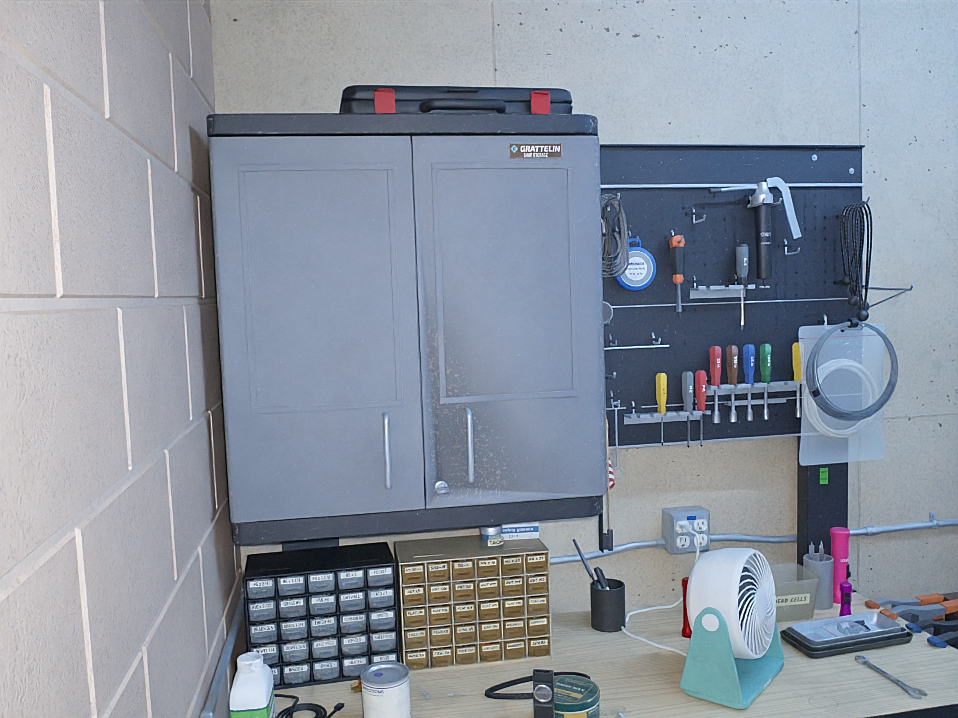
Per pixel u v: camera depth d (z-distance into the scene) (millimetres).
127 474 953
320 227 1494
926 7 2066
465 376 1560
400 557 1702
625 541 2037
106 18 928
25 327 650
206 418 1502
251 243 1476
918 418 2150
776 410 1992
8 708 578
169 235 1241
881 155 2075
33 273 673
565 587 2019
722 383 1962
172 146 1293
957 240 2130
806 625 1789
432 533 1953
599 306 1596
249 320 1484
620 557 2038
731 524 2082
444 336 1547
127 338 967
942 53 2083
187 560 1279
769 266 1899
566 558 1995
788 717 1461
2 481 592
